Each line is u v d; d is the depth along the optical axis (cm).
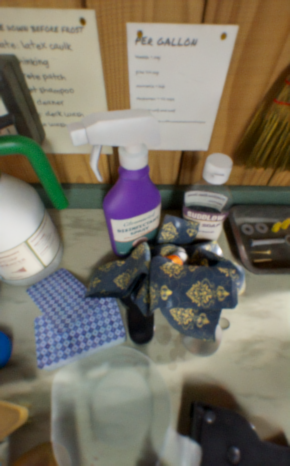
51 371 32.6
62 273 40.7
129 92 33.1
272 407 30.7
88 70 30.5
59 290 37.5
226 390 31.7
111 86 32.4
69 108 34.5
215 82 31.7
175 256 34.2
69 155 41.7
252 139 37.2
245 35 27.9
